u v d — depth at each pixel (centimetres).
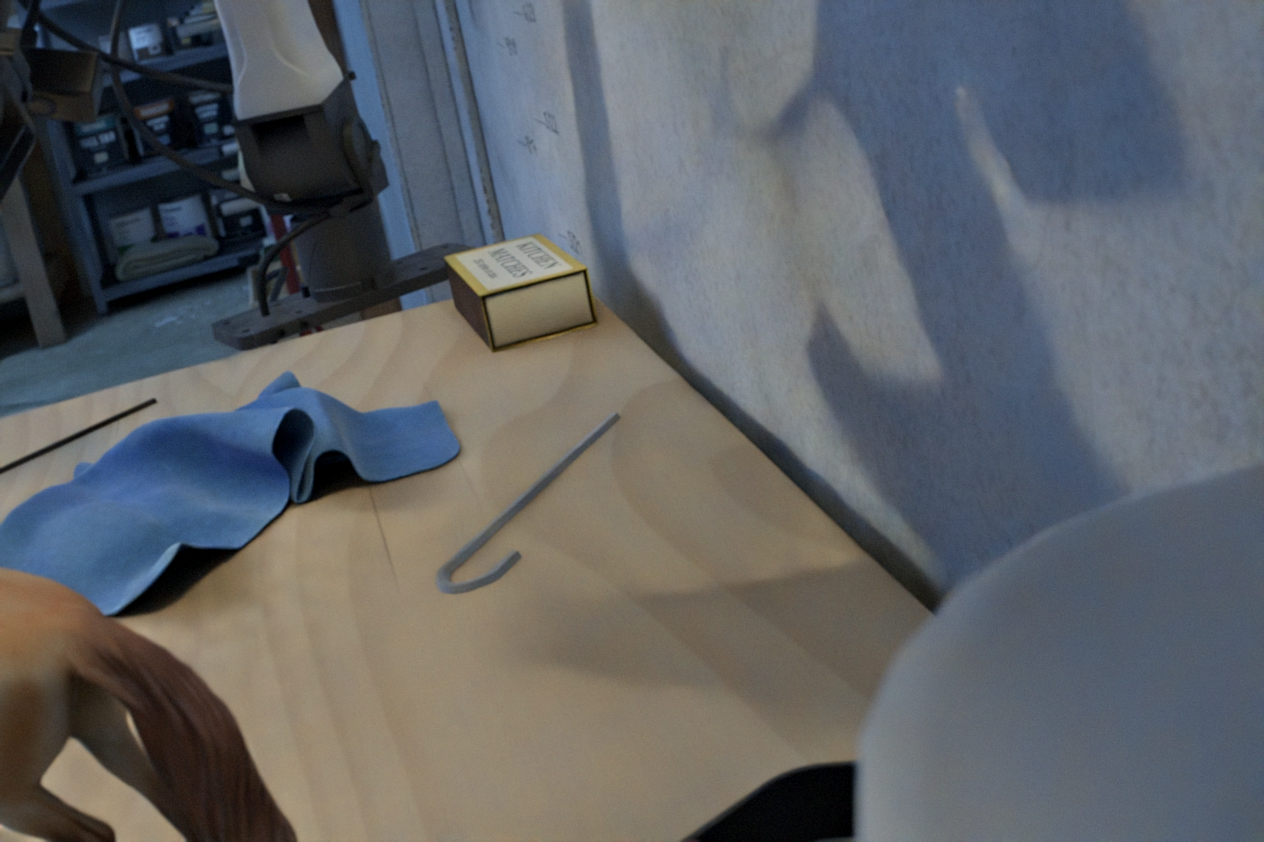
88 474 74.5
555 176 108.0
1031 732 15.0
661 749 45.4
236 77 94.1
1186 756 14.0
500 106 124.2
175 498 69.9
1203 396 33.4
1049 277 39.5
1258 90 28.1
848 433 59.8
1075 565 18.0
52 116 71.7
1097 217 36.1
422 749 48.1
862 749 15.2
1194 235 32.0
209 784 34.6
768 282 64.9
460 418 77.4
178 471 72.6
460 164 235.7
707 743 45.3
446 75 230.2
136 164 487.7
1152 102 32.1
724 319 73.6
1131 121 33.2
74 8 497.4
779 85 56.5
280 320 100.0
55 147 469.4
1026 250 40.4
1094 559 18.1
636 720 47.3
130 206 526.3
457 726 49.0
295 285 257.6
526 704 49.5
